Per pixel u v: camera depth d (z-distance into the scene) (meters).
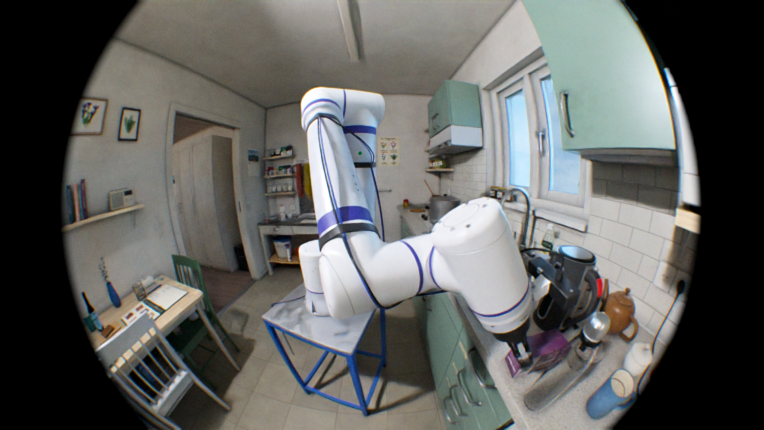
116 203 0.288
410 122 2.283
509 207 0.993
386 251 0.261
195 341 0.551
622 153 0.173
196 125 1.894
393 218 2.525
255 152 2.079
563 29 0.168
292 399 0.653
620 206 0.269
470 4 0.578
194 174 1.790
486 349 0.324
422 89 2.030
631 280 0.178
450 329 0.653
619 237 0.268
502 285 0.169
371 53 1.273
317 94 0.465
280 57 1.117
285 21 0.706
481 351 0.339
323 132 0.378
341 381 0.861
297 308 0.668
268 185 2.269
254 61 1.051
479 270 0.173
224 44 0.681
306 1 0.575
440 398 0.595
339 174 0.313
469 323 0.434
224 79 1.129
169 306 0.441
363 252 0.243
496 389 0.262
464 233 0.172
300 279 2.189
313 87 1.838
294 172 2.383
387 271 0.236
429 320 0.989
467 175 1.617
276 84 1.579
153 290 0.474
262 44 0.870
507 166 1.155
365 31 0.964
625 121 0.118
